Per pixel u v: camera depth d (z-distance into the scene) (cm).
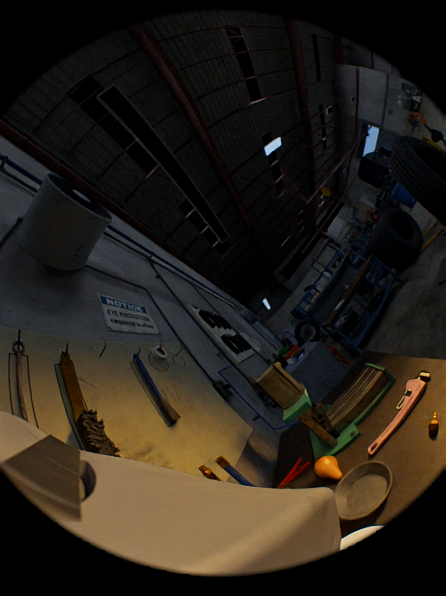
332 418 37.6
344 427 31.6
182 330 113.5
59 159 216.9
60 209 34.9
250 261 1436.1
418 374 18.7
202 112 398.5
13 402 8.4
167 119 354.9
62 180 41.0
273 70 288.0
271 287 1873.5
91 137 244.1
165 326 99.2
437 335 55.4
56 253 42.0
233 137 582.5
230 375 105.2
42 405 14.1
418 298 110.1
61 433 13.2
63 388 21.6
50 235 36.6
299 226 1642.5
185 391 56.1
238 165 725.4
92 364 34.5
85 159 283.2
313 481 21.0
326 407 53.1
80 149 246.4
